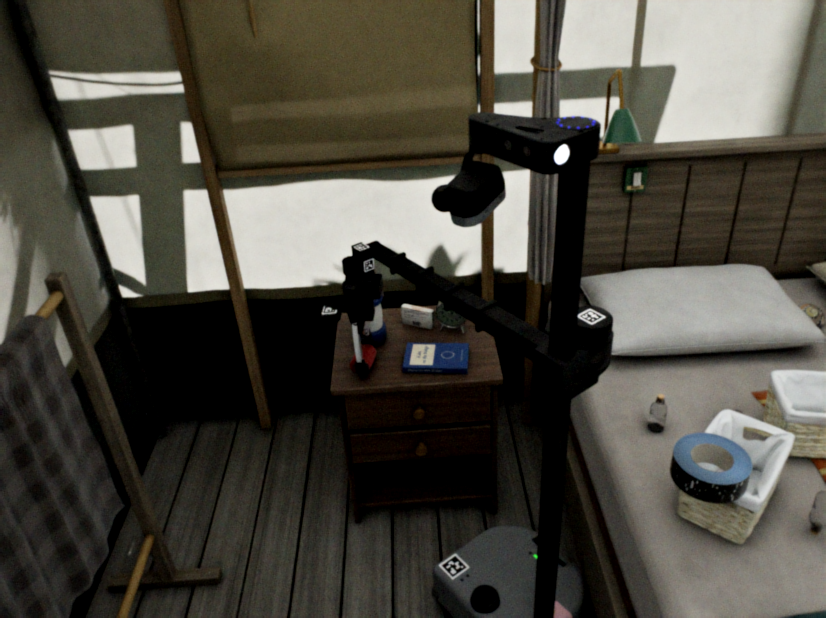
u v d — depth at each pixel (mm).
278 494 2355
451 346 2026
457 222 1164
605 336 1327
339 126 2000
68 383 1503
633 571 1511
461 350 2007
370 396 1940
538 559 1616
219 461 2500
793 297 2200
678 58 2035
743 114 2135
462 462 2322
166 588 2064
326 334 2479
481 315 1496
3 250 1750
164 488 2402
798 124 2157
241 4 1808
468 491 2214
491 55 1949
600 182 2116
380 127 2007
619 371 1927
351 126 2000
